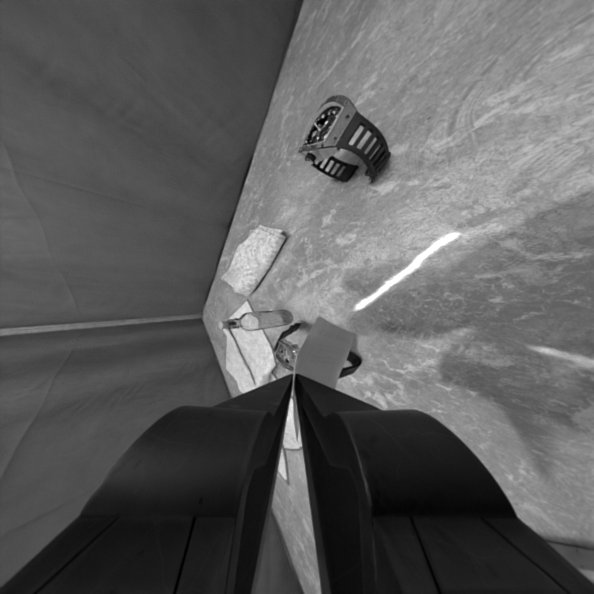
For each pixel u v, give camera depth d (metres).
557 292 0.083
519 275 0.092
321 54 0.207
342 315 0.179
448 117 0.116
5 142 0.225
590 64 0.078
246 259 0.295
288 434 0.234
